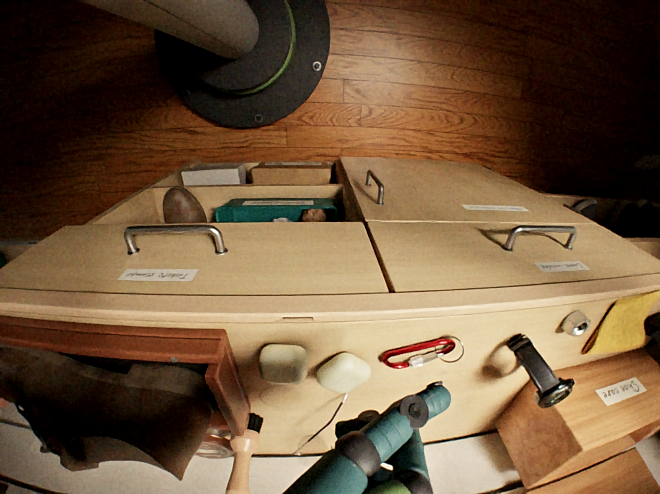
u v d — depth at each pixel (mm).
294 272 286
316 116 861
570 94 850
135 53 704
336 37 743
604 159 994
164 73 711
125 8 226
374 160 819
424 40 757
